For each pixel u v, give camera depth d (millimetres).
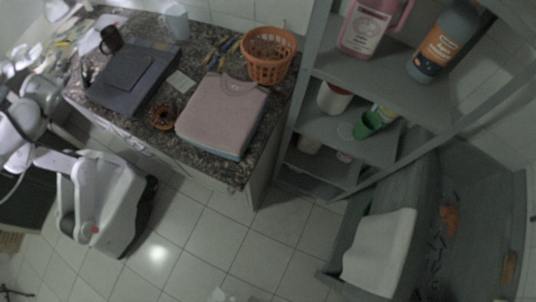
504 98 278
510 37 335
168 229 1388
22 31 940
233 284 1273
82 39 834
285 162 1108
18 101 322
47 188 1295
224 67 756
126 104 651
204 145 607
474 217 758
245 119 615
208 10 790
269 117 683
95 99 659
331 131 772
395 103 469
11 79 1012
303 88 570
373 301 535
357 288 665
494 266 524
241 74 745
